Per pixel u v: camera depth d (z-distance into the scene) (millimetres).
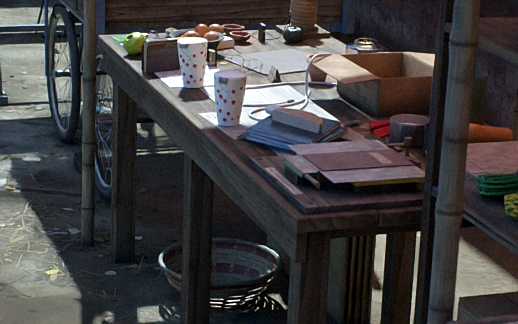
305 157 3313
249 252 5051
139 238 5131
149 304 4562
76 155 5907
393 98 3898
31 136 6332
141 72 4282
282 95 4075
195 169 3951
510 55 2712
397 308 4310
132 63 4390
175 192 5662
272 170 3335
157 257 4965
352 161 3297
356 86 4021
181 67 4099
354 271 4433
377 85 3884
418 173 3236
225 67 4392
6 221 5254
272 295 4678
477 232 5360
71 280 4729
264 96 4055
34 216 5322
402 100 3909
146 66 4263
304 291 3190
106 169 5914
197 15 5164
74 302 4539
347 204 3123
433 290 2426
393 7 6700
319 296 3207
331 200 3142
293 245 3126
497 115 5812
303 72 4372
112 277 4770
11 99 6927
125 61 4426
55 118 6389
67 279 4730
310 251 3165
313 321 3221
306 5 4847
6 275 4748
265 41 4781
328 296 4533
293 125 3617
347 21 5335
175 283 4618
